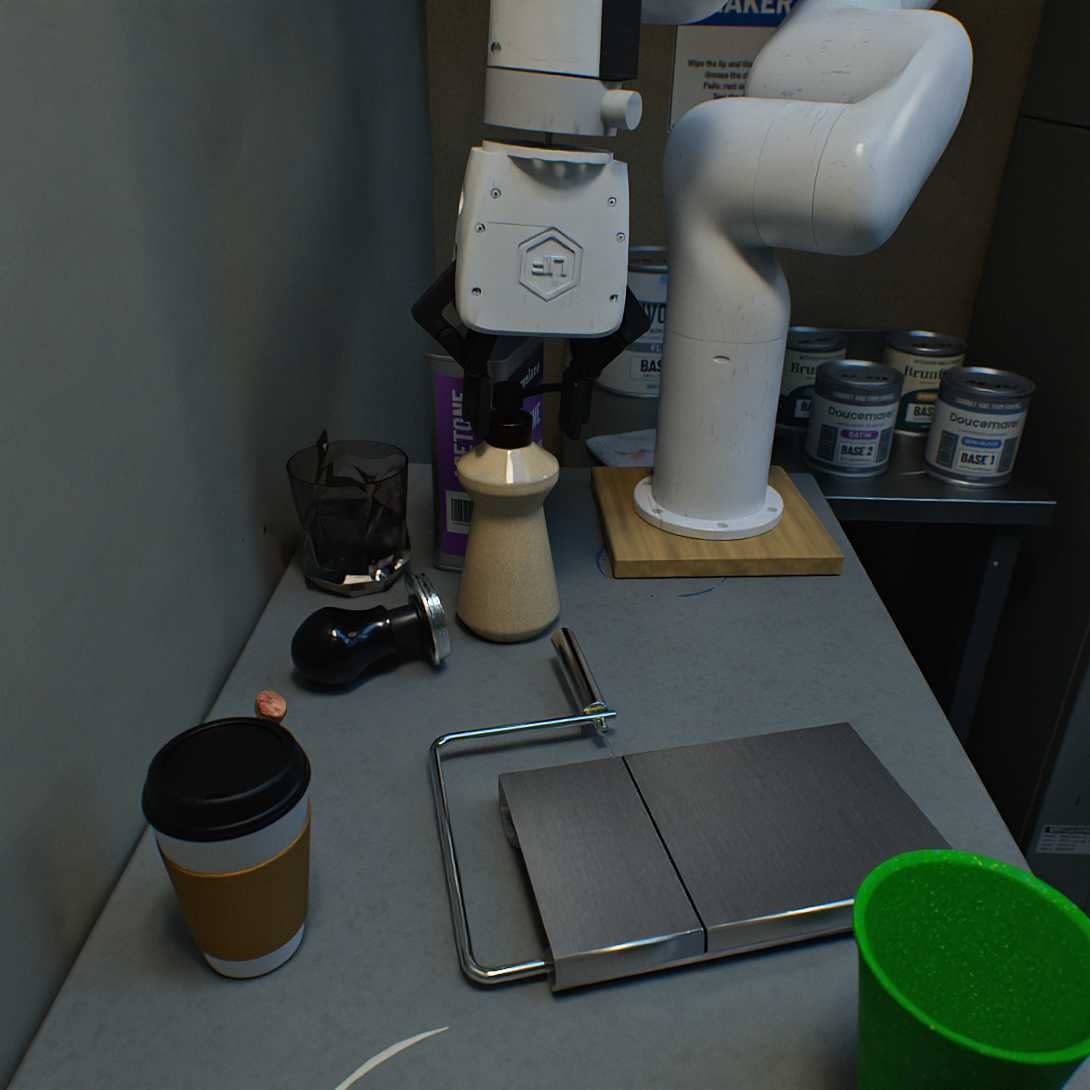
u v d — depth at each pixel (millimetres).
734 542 772
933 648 1716
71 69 426
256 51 675
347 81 952
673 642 676
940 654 1685
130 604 496
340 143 928
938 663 1693
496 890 478
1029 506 1187
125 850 499
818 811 496
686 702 616
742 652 667
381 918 462
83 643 449
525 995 427
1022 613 1395
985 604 1275
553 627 690
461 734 553
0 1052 391
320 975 434
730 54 1476
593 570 765
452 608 710
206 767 396
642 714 604
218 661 627
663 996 428
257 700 519
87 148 442
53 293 415
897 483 1226
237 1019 414
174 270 542
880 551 1861
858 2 724
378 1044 405
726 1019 419
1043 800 1325
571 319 577
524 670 643
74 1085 388
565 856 465
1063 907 344
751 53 1475
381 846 502
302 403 813
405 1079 392
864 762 530
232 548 648
